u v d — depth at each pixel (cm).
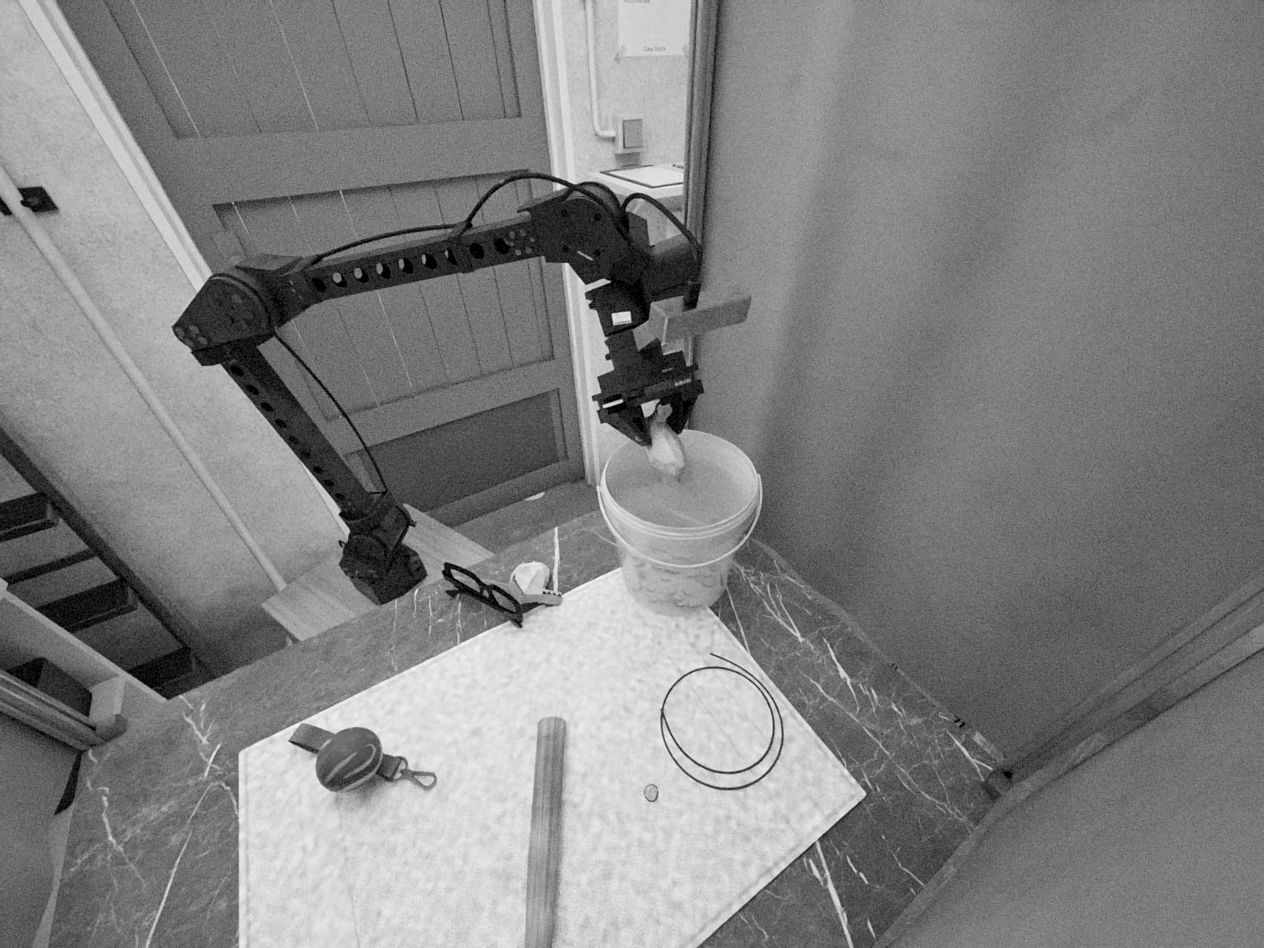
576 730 56.9
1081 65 30.6
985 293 39.8
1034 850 34.6
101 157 85.9
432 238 50.2
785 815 50.4
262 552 121.6
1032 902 25.8
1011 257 37.4
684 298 39.7
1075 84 31.2
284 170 104.8
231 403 117.1
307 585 92.5
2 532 91.8
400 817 50.5
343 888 46.3
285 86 99.2
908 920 103.2
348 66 102.4
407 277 51.1
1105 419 35.7
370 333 133.3
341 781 47.8
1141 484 35.4
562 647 64.7
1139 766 31.4
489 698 59.7
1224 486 32.2
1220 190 27.5
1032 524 42.6
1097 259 32.9
